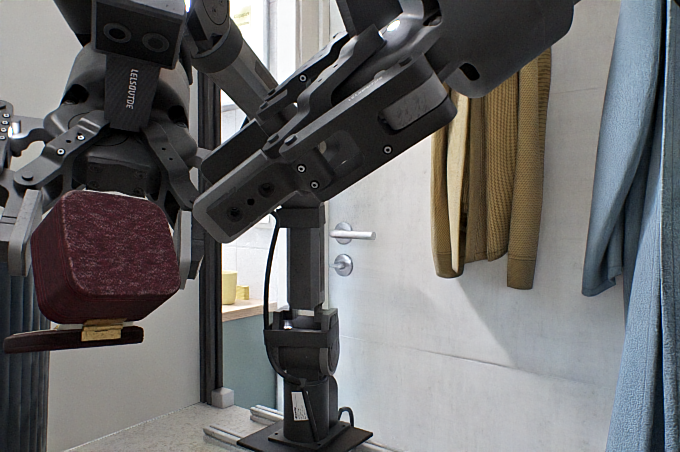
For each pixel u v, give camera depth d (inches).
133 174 11.49
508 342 41.08
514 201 34.94
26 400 17.59
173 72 13.27
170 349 35.53
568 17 8.34
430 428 45.59
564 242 38.27
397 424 47.69
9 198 9.77
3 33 26.96
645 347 29.91
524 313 40.23
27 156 28.03
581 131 37.34
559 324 38.66
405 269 46.69
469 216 36.02
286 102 10.15
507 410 41.29
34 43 28.16
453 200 37.34
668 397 28.40
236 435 30.38
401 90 6.85
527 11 7.92
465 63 8.64
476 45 7.97
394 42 8.21
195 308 37.10
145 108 11.74
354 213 50.01
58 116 11.65
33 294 17.81
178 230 10.51
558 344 38.74
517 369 40.78
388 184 47.54
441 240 40.50
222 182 8.25
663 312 28.58
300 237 28.30
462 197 36.42
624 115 30.36
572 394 38.24
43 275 8.80
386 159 7.32
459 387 43.78
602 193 31.85
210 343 36.76
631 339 30.92
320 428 28.67
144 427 33.27
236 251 55.34
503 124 35.85
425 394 45.80
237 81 20.59
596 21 36.53
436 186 39.61
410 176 46.10
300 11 48.76
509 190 36.20
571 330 38.15
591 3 36.69
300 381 28.37
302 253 28.31
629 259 32.58
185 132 12.91
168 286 9.49
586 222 37.31
